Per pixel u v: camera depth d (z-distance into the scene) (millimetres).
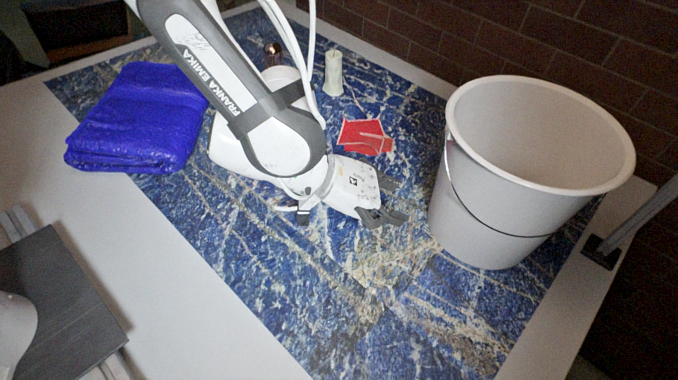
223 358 570
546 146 694
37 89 987
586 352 1358
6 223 662
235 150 519
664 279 1013
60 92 982
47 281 589
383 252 708
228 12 1339
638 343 1177
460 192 592
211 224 730
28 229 656
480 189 550
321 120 433
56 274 597
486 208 566
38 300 568
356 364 573
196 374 553
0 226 704
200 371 556
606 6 802
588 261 718
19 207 686
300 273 670
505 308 645
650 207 611
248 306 625
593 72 884
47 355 518
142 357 565
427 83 1099
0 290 532
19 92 975
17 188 766
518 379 571
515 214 546
